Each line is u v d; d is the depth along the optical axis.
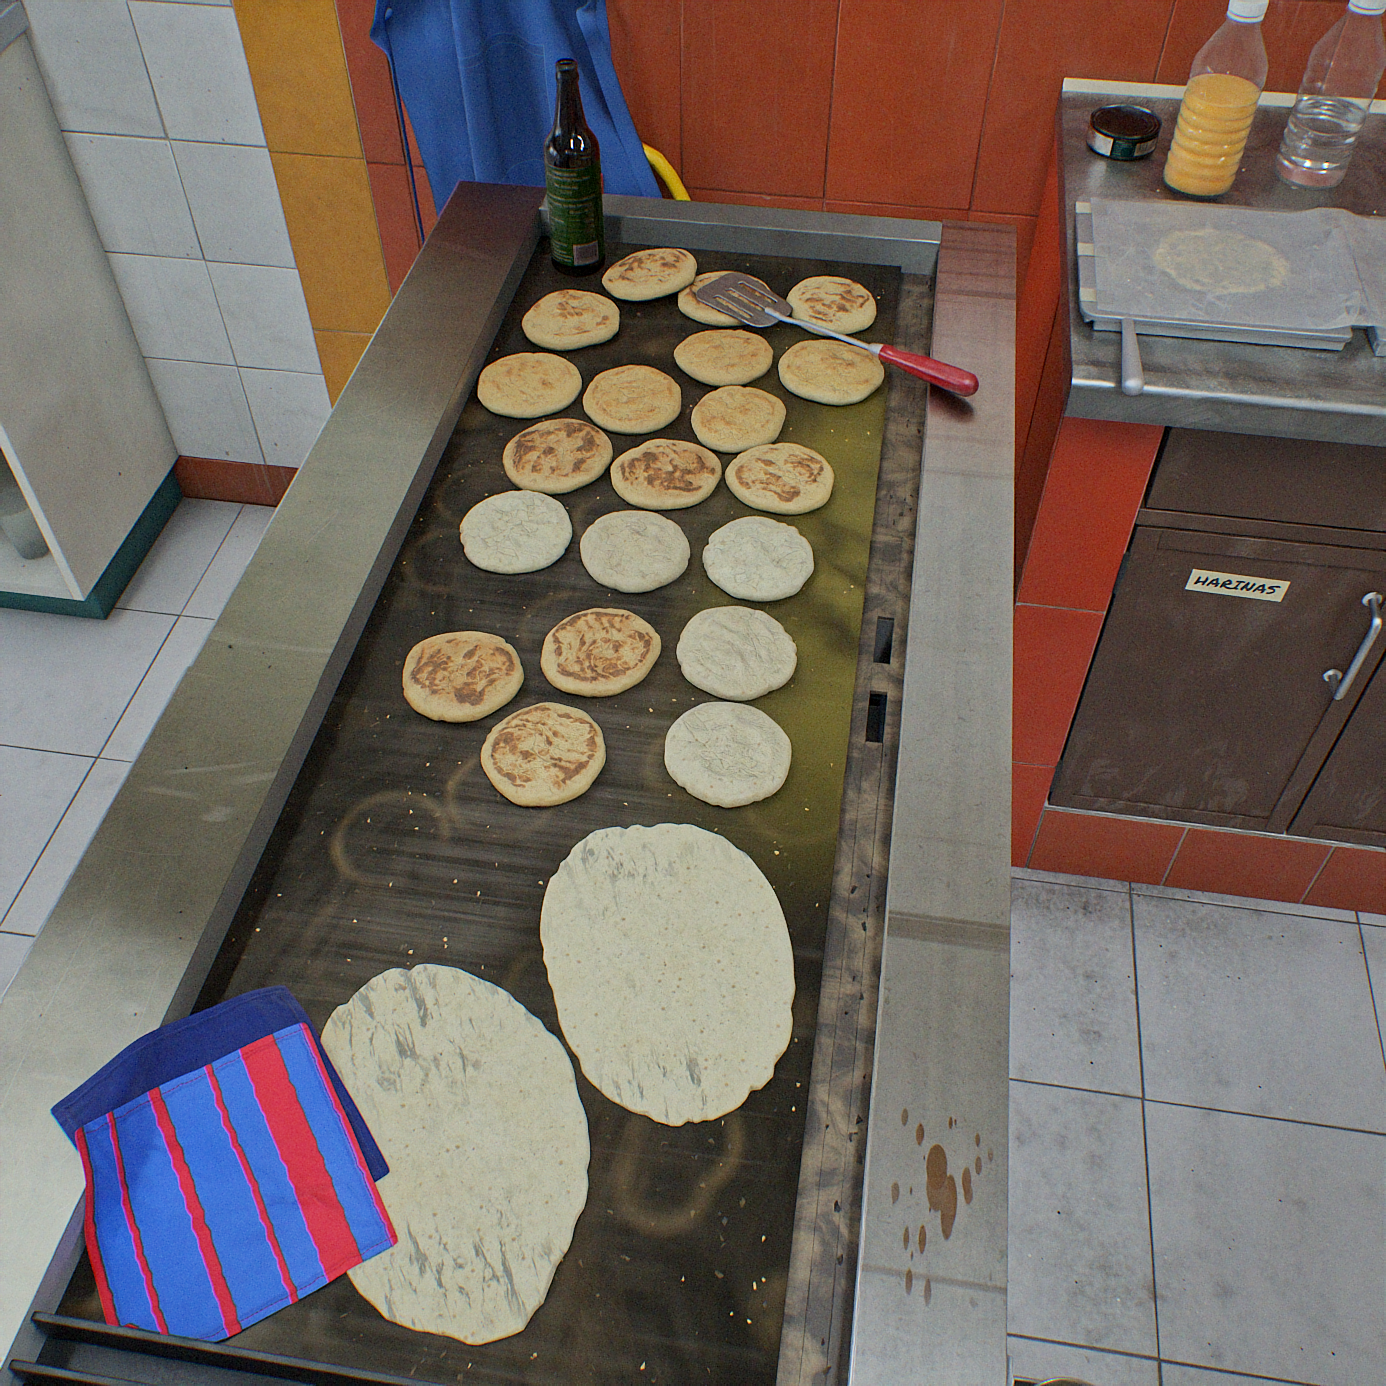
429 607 1.150
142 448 2.407
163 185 2.114
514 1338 0.764
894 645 1.131
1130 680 1.727
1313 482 1.457
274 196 2.098
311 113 1.986
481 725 1.064
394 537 1.180
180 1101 0.840
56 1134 0.807
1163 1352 1.595
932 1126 0.811
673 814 1.007
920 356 1.297
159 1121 0.834
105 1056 0.840
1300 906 2.003
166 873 0.930
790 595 1.152
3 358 1.996
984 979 0.876
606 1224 0.807
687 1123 0.848
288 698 1.036
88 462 2.246
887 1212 0.777
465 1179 0.820
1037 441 1.618
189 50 1.943
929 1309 0.741
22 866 2.049
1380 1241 1.680
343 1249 0.791
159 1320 0.768
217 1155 0.827
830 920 0.954
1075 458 1.478
